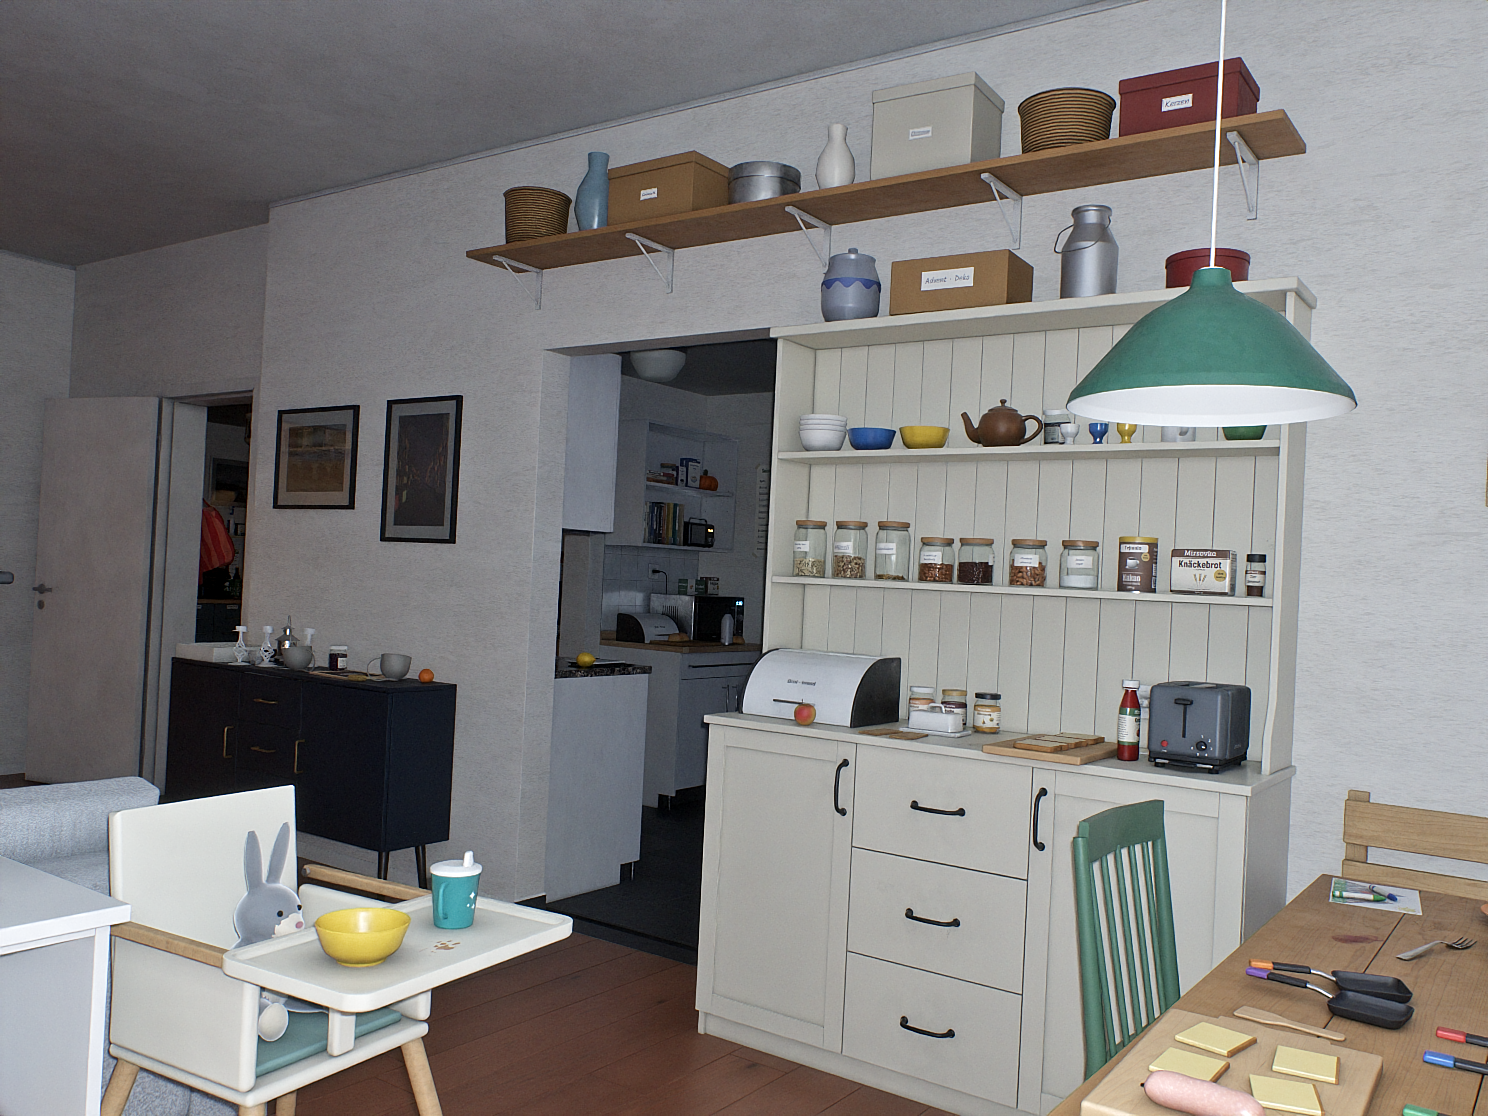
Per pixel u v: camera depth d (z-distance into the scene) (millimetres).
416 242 4929
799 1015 3216
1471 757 2730
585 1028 3414
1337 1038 1498
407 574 4885
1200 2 3140
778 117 3904
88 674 6419
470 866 1818
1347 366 2907
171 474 6380
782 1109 2952
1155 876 2457
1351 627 2881
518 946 1721
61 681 6500
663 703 6713
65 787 2156
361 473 5080
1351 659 2879
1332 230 2937
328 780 4589
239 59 3953
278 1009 1773
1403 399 2835
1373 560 2859
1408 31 2857
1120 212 3242
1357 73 2918
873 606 3615
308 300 5341
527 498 4504
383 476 4962
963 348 3475
